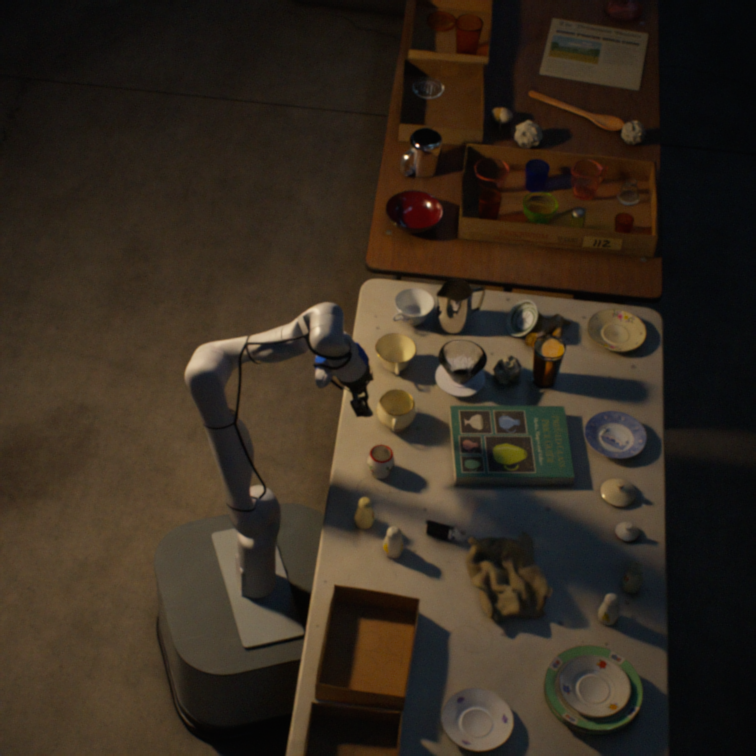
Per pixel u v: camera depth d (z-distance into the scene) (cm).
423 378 399.7
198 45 605.4
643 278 426.5
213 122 576.6
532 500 376.3
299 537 421.5
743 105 596.5
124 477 470.1
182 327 510.3
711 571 457.5
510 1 505.1
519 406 391.5
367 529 368.6
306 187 556.1
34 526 457.2
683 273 536.6
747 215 556.9
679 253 542.8
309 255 534.2
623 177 451.0
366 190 556.5
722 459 484.7
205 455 476.8
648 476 382.5
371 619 352.2
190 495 466.9
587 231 427.4
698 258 541.7
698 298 529.2
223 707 404.8
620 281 425.3
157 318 512.3
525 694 342.1
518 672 345.6
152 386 493.5
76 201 546.3
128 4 620.2
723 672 435.8
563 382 401.0
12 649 430.5
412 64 475.6
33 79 588.5
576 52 489.0
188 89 588.1
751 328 521.3
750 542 464.8
